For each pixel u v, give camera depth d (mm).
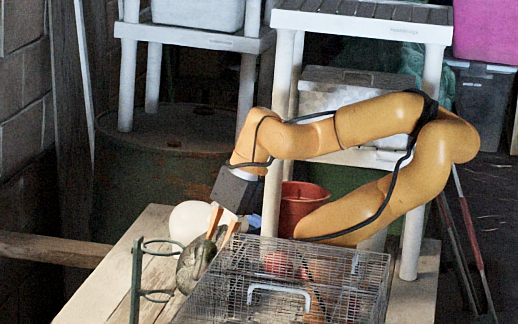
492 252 5793
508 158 7372
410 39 2973
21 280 4324
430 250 3371
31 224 4362
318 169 3913
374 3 3254
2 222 4058
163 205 3555
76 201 4533
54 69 4246
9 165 4056
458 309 5075
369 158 3061
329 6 3151
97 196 3759
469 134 2544
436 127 2473
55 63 4253
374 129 2578
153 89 3929
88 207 4679
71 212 4479
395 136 3100
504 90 7331
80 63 4526
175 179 3578
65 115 4377
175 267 3112
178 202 3595
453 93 3911
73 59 4444
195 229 3134
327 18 2987
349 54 3894
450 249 5010
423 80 3020
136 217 3639
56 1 4241
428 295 3063
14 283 4253
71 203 4476
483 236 5999
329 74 3183
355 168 3885
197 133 3770
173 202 3597
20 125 4116
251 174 2759
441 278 5392
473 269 5508
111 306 2850
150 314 2827
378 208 2507
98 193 3749
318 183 3931
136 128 3770
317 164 3908
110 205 3694
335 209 2529
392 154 3050
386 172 3872
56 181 4587
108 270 3056
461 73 7333
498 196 6635
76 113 4499
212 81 6036
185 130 3792
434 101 2575
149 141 3646
